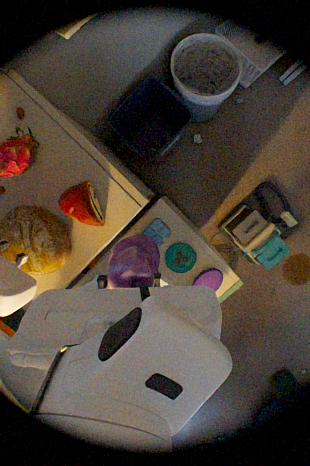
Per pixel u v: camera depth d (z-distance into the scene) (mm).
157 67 948
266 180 1269
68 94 655
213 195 1313
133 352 88
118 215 446
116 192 437
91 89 727
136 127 1206
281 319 1443
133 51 713
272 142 1221
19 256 356
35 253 397
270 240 1012
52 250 398
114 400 86
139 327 91
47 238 396
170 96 905
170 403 94
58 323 168
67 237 430
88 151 425
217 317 161
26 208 416
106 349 96
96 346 105
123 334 97
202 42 836
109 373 87
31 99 411
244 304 1440
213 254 549
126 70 789
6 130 427
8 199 458
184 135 1256
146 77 955
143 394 90
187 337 93
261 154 1241
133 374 89
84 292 213
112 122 942
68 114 744
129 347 88
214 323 154
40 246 394
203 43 843
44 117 417
